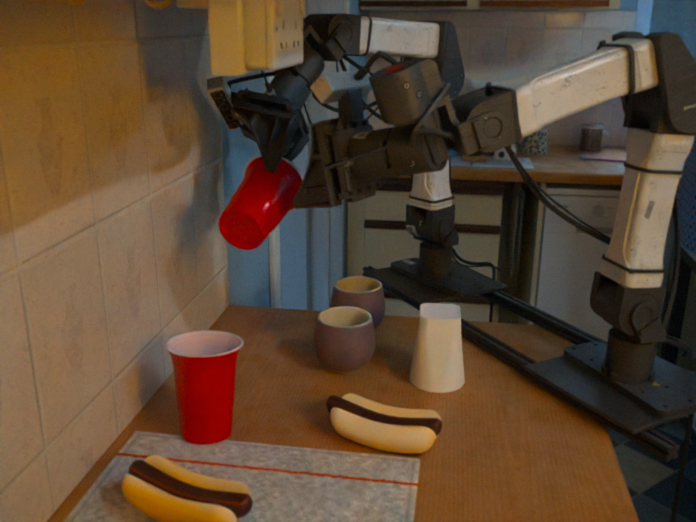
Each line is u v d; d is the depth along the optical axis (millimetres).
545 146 2791
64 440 775
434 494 796
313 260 2693
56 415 756
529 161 2701
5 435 670
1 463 667
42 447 733
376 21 1103
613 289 944
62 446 771
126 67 870
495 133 790
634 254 906
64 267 756
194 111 1098
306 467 837
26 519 712
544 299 2667
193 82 1088
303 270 2663
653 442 867
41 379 725
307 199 897
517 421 942
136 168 912
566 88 813
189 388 857
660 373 1015
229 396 879
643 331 921
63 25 730
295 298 2705
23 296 687
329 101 826
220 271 1262
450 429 924
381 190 2627
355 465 841
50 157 719
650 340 935
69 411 782
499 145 802
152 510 723
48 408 740
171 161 1021
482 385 1036
